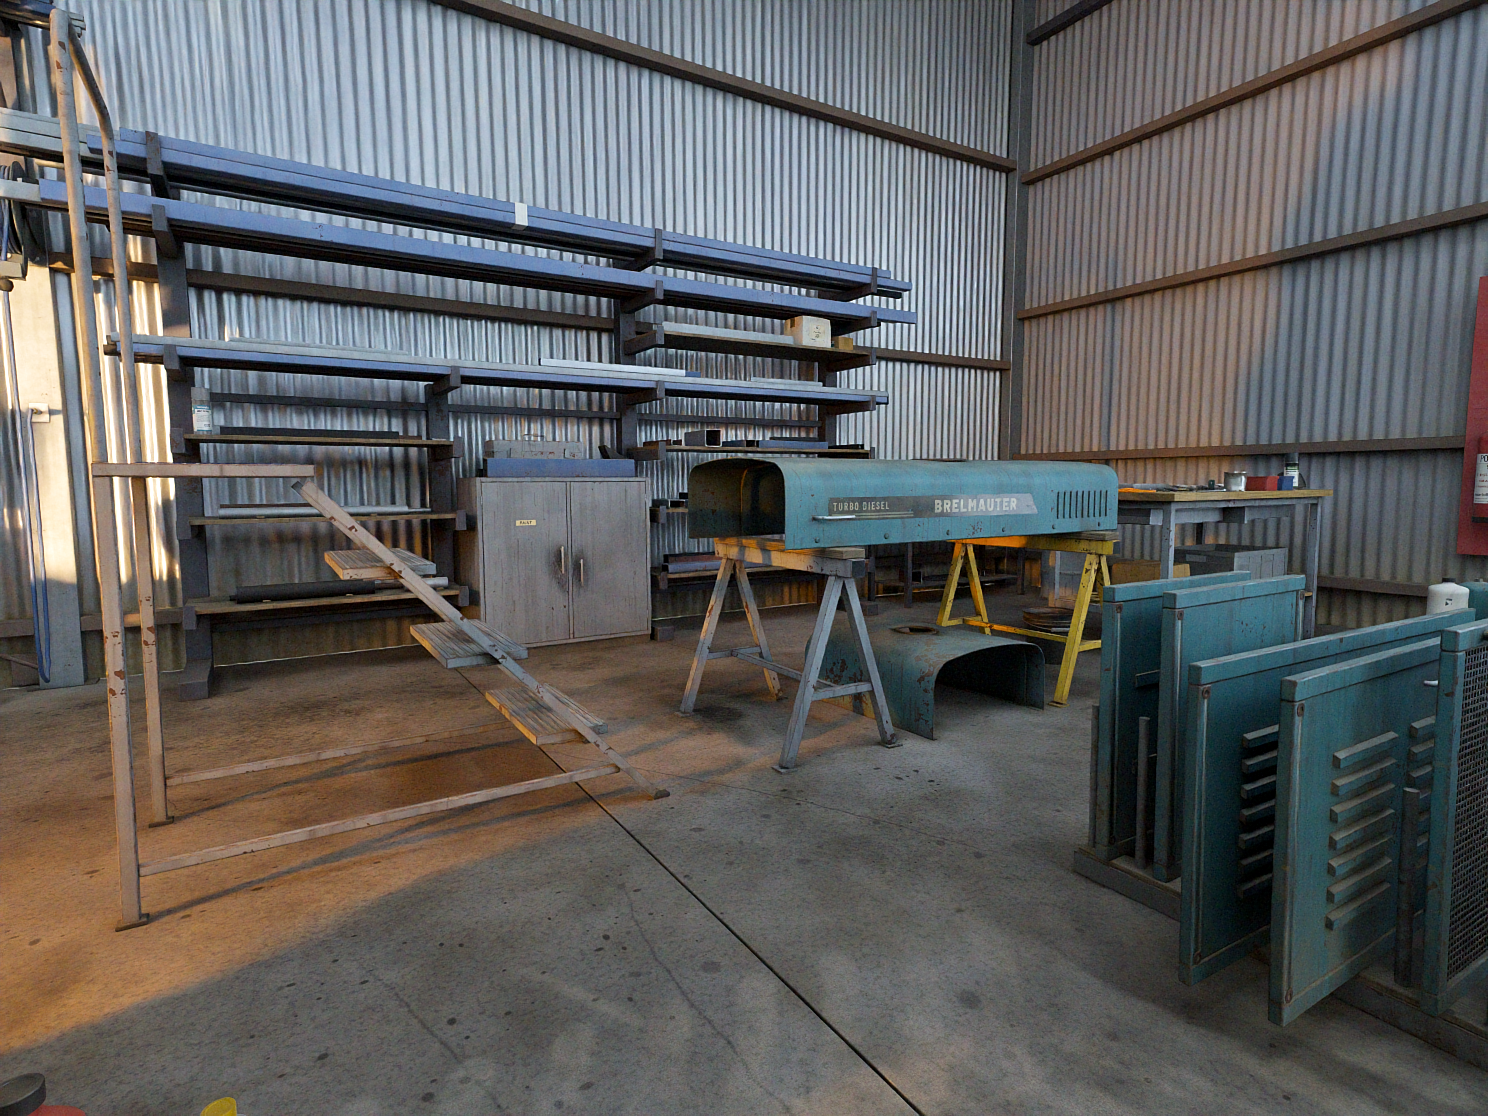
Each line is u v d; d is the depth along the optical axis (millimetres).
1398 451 4650
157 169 3212
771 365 5578
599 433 4945
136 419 2072
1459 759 1292
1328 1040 1326
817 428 5685
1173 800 1682
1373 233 4611
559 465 4203
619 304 4737
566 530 4202
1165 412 5784
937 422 6476
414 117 4284
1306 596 4484
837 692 2590
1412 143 4535
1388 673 1382
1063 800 2277
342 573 1847
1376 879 1421
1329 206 4872
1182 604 1650
